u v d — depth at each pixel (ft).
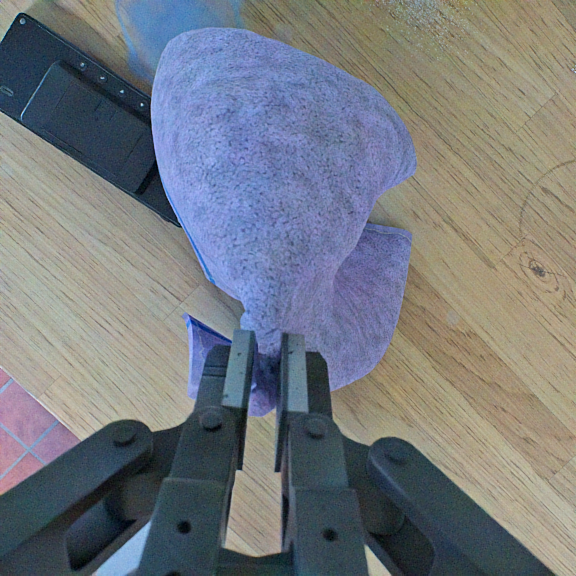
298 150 0.627
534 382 1.266
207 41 0.747
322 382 0.462
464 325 1.243
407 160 0.870
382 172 0.744
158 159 0.817
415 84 1.176
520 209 1.218
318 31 1.154
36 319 1.195
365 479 0.369
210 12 1.137
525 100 1.191
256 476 1.260
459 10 1.163
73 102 1.059
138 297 1.200
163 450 0.372
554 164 1.210
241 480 1.259
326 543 0.285
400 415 1.260
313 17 1.151
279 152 0.612
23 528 0.290
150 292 1.200
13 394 4.214
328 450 0.368
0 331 1.194
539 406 1.273
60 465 0.330
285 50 0.746
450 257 1.223
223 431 0.373
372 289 1.044
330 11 1.151
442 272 1.226
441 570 0.326
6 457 4.268
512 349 1.254
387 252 1.157
